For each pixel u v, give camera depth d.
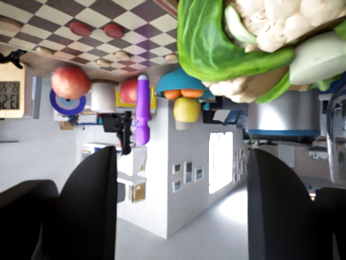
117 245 2.259
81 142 3.692
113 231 0.066
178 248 2.216
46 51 0.350
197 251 2.166
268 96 0.177
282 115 0.235
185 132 2.754
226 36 0.101
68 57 0.394
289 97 0.233
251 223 0.066
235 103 2.503
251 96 0.162
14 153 3.019
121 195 2.796
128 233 2.516
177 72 0.458
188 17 0.120
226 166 4.348
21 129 3.092
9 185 2.968
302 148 5.749
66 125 3.279
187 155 2.796
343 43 0.106
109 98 0.635
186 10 0.128
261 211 0.064
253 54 0.109
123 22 0.259
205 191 3.255
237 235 2.497
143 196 2.593
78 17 0.249
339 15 0.083
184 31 0.125
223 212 3.172
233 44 0.102
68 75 0.447
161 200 2.461
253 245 0.062
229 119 3.304
